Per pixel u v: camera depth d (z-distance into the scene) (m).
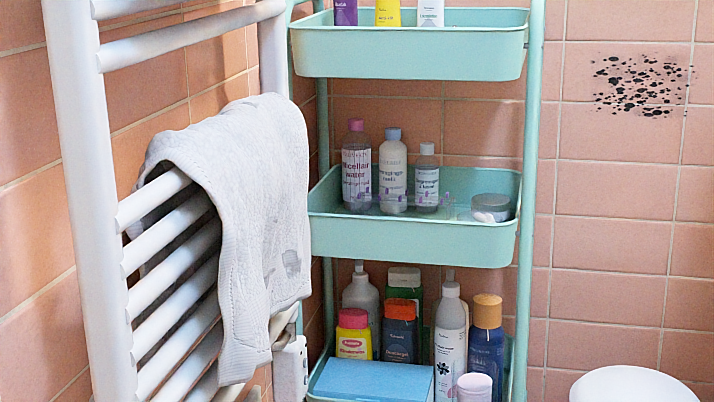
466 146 1.504
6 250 0.675
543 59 1.426
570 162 1.471
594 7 1.382
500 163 1.499
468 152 1.507
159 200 0.740
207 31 0.821
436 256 1.259
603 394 1.219
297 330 1.393
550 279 1.548
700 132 1.405
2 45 0.656
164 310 0.777
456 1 1.430
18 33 0.675
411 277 1.523
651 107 1.411
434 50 1.163
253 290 0.869
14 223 0.683
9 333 0.685
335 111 1.540
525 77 1.443
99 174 0.649
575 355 1.582
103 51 0.640
